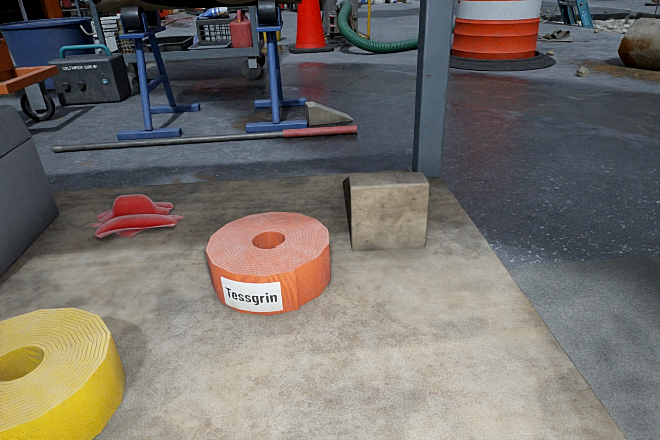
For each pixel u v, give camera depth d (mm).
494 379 368
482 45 3009
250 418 344
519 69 2905
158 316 453
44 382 318
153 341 421
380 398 356
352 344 409
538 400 348
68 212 670
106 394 340
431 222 604
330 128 1838
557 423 330
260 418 343
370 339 414
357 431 331
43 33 2715
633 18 6515
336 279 498
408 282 488
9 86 1789
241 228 507
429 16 621
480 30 2980
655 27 2712
